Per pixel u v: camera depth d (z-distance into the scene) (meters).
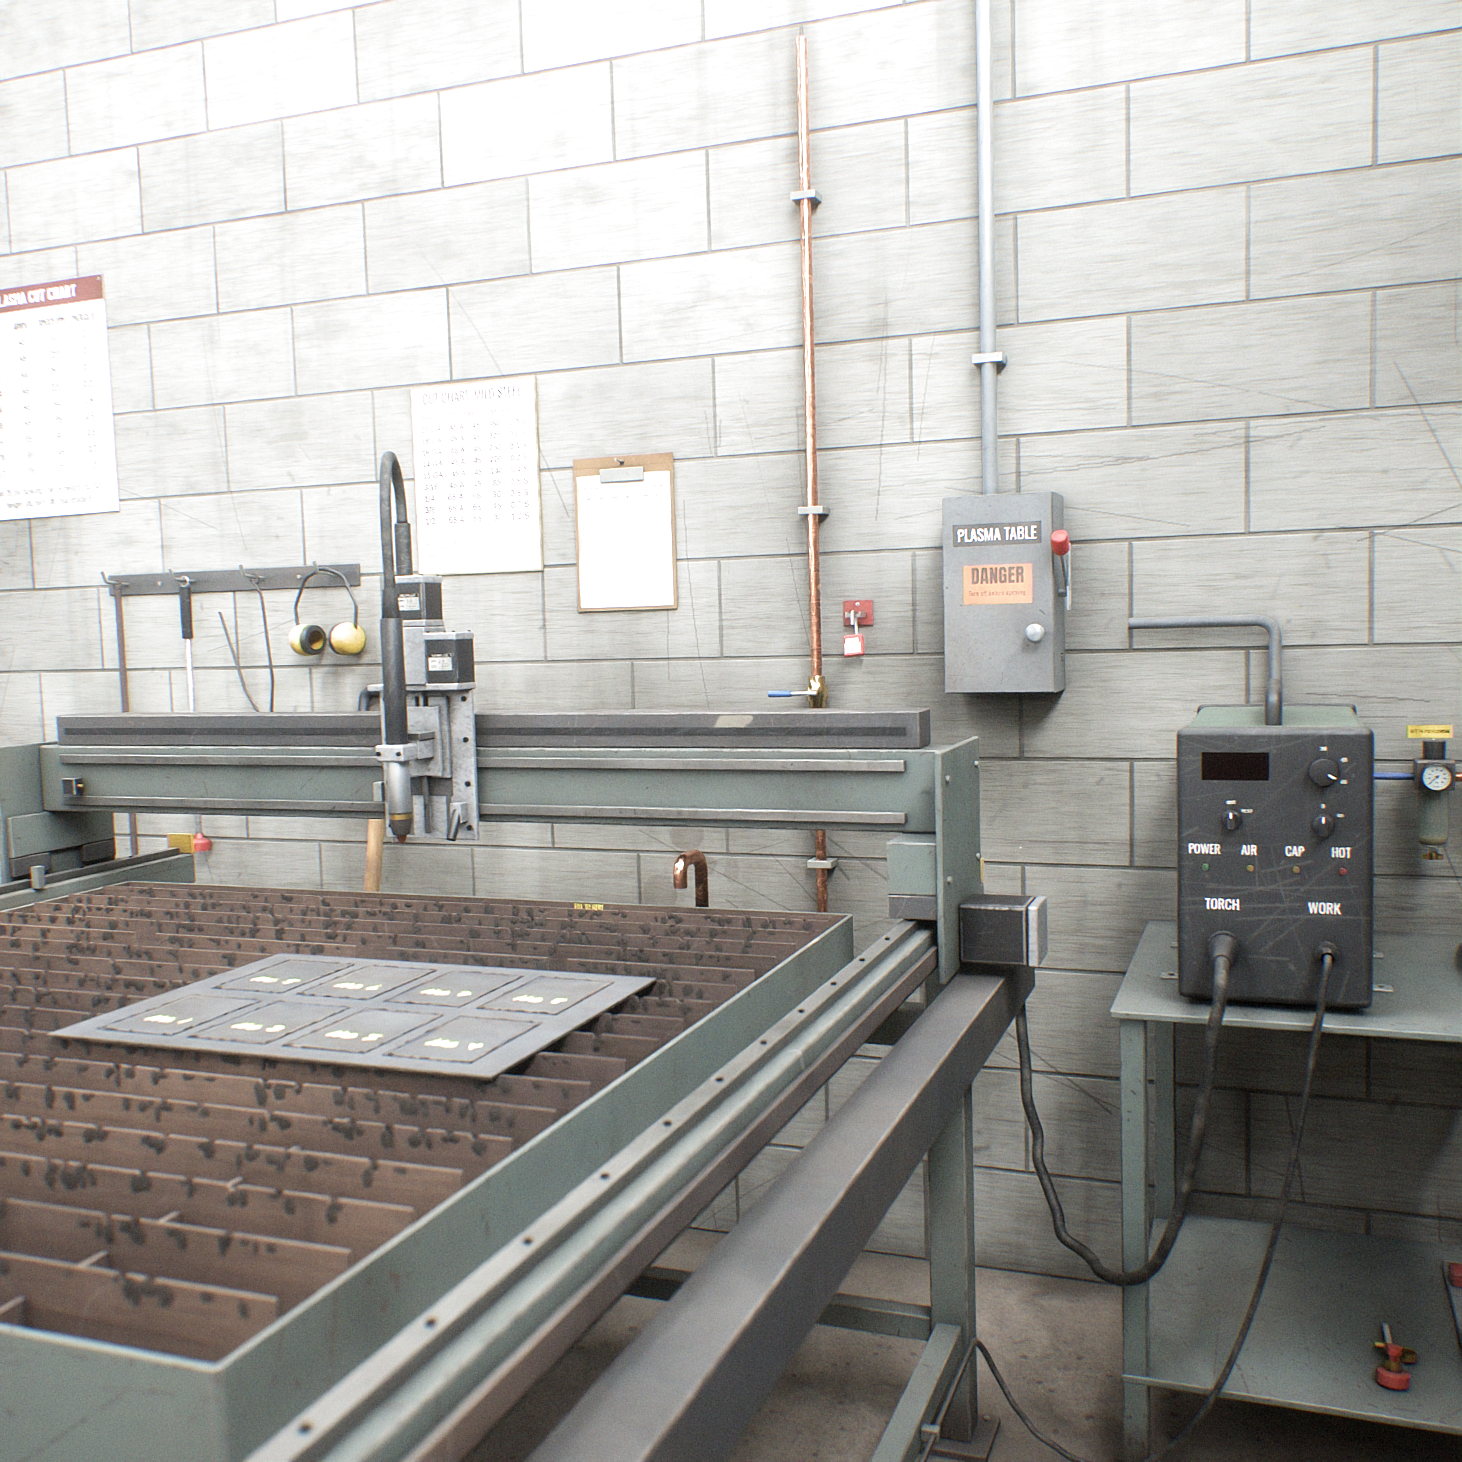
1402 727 2.510
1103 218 2.615
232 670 3.387
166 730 2.524
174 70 3.302
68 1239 1.104
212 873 3.459
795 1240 1.195
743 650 2.931
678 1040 1.522
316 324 3.225
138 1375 0.887
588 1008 1.625
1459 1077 2.525
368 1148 1.277
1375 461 2.490
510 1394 0.887
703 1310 1.079
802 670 2.890
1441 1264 2.448
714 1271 1.143
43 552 3.560
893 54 2.723
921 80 2.709
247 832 3.412
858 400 2.803
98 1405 0.900
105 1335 0.997
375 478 3.205
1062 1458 2.211
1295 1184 2.638
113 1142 1.281
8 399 3.553
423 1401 0.815
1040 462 2.690
